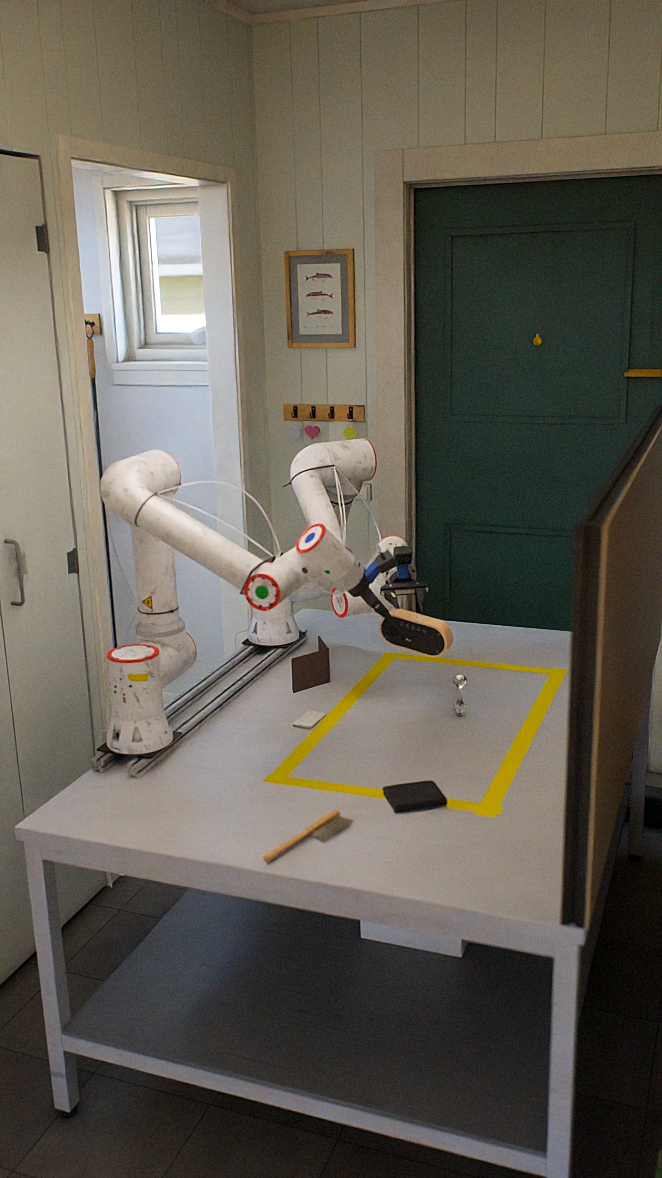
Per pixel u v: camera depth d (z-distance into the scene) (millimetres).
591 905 1774
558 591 3905
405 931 2510
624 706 2107
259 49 3711
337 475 2825
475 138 3534
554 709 2655
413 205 3712
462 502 3947
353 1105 2044
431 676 2897
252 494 3988
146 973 2450
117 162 2976
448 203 3683
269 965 2466
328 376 3935
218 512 3953
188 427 4198
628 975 2765
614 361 3625
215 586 4345
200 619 4412
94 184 4054
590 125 3400
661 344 3557
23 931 2853
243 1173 2183
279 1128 2297
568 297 3623
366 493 3972
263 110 3762
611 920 3001
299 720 2607
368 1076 2115
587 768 1685
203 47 3399
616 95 3351
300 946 2534
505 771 2330
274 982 2406
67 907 3040
